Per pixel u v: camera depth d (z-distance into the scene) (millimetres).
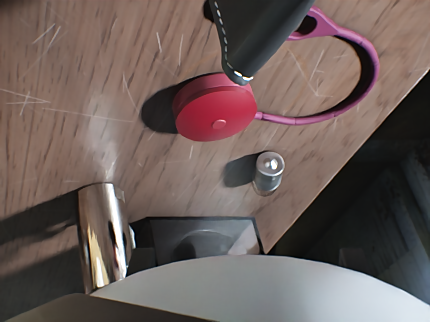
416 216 1960
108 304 78
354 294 84
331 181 2081
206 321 62
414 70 308
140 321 68
